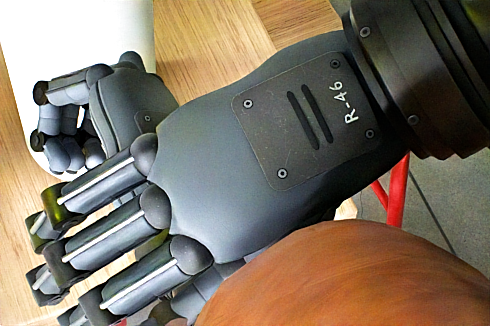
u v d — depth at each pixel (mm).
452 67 307
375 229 200
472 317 147
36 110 767
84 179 349
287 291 184
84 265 347
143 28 720
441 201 1690
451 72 307
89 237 345
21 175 846
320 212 338
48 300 370
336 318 162
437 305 153
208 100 337
